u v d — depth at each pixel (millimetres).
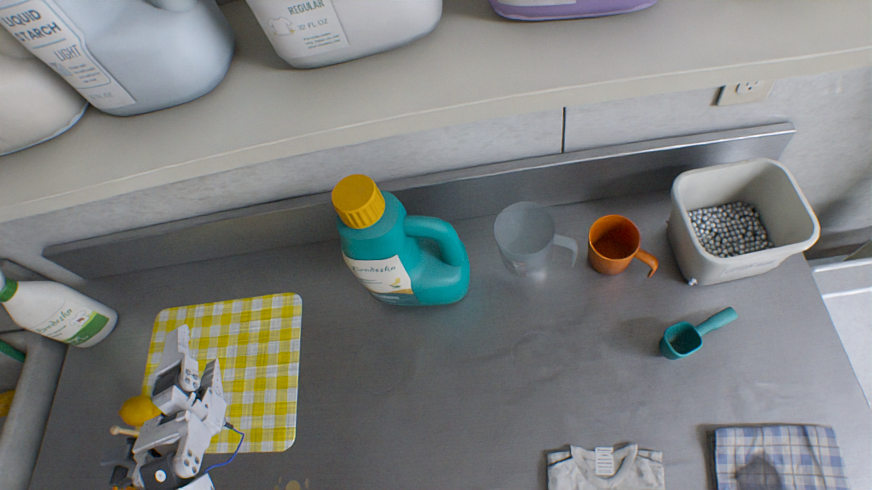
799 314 584
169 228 728
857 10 270
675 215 611
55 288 685
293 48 309
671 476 532
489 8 332
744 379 564
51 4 265
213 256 809
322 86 326
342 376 675
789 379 551
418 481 589
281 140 310
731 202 656
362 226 531
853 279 737
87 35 289
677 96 562
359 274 612
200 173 331
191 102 351
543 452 576
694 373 581
